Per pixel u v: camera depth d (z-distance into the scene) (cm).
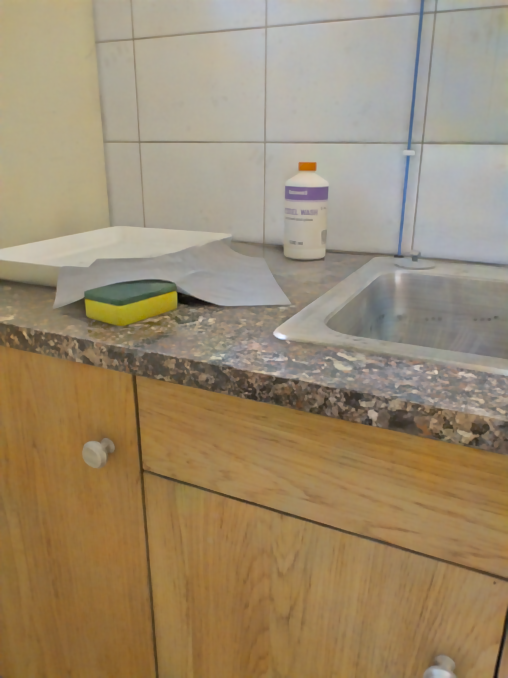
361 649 57.7
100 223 123.3
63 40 105.9
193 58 105.4
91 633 78.9
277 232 108.8
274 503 56.8
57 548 76.1
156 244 107.4
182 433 59.4
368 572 54.3
